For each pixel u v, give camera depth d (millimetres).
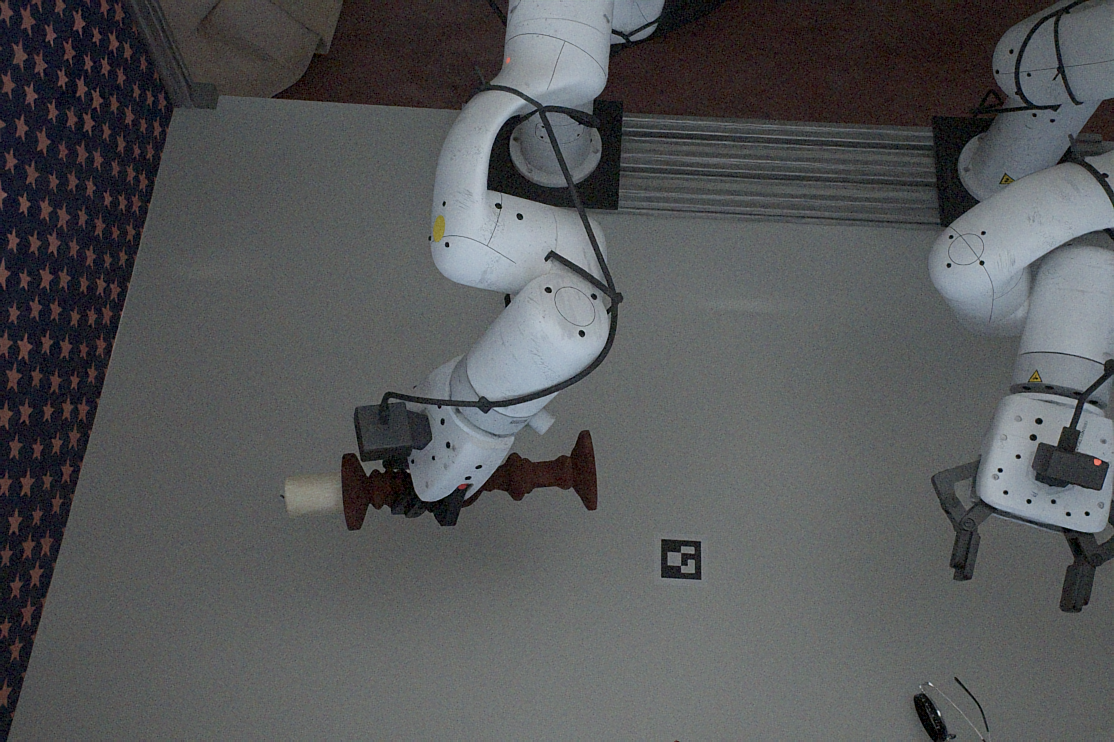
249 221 1538
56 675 1280
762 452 1400
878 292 1498
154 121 1549
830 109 2525
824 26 2626
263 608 1313
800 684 1281
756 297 1494
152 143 1546
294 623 1306
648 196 1531
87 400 1389
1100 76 1168
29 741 1250
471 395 881
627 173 1563
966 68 2575
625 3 1269
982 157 1494
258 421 1413
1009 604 1323
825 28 2623
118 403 1422
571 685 1278
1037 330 978
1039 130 1388
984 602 1323
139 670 1283
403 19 2627
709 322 1477
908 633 1307
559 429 1411
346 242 1525
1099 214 951
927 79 2561
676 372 1446
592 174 1532
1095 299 962
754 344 1464
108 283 1429
